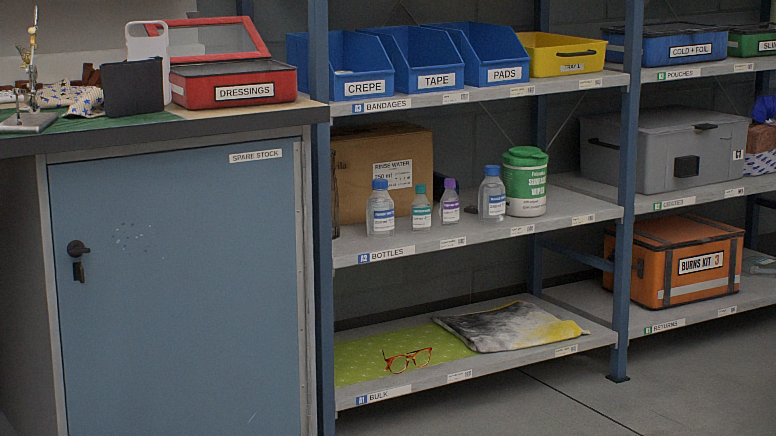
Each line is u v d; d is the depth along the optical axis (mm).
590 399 3105
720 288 3425
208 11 2852
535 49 2904
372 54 2745
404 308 3335
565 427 2943
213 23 2515
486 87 2805
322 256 2655
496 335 3134
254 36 2512
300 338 2476
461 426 2952
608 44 3186
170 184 2256
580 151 3395
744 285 3553
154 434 2353
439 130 3267
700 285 3381
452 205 2895
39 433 2380
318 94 2563
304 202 2404
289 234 2410
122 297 2256
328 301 2689
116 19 2706
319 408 2759
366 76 2642
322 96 2569
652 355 3399
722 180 3339
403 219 2983
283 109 2298
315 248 2664
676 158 3212
